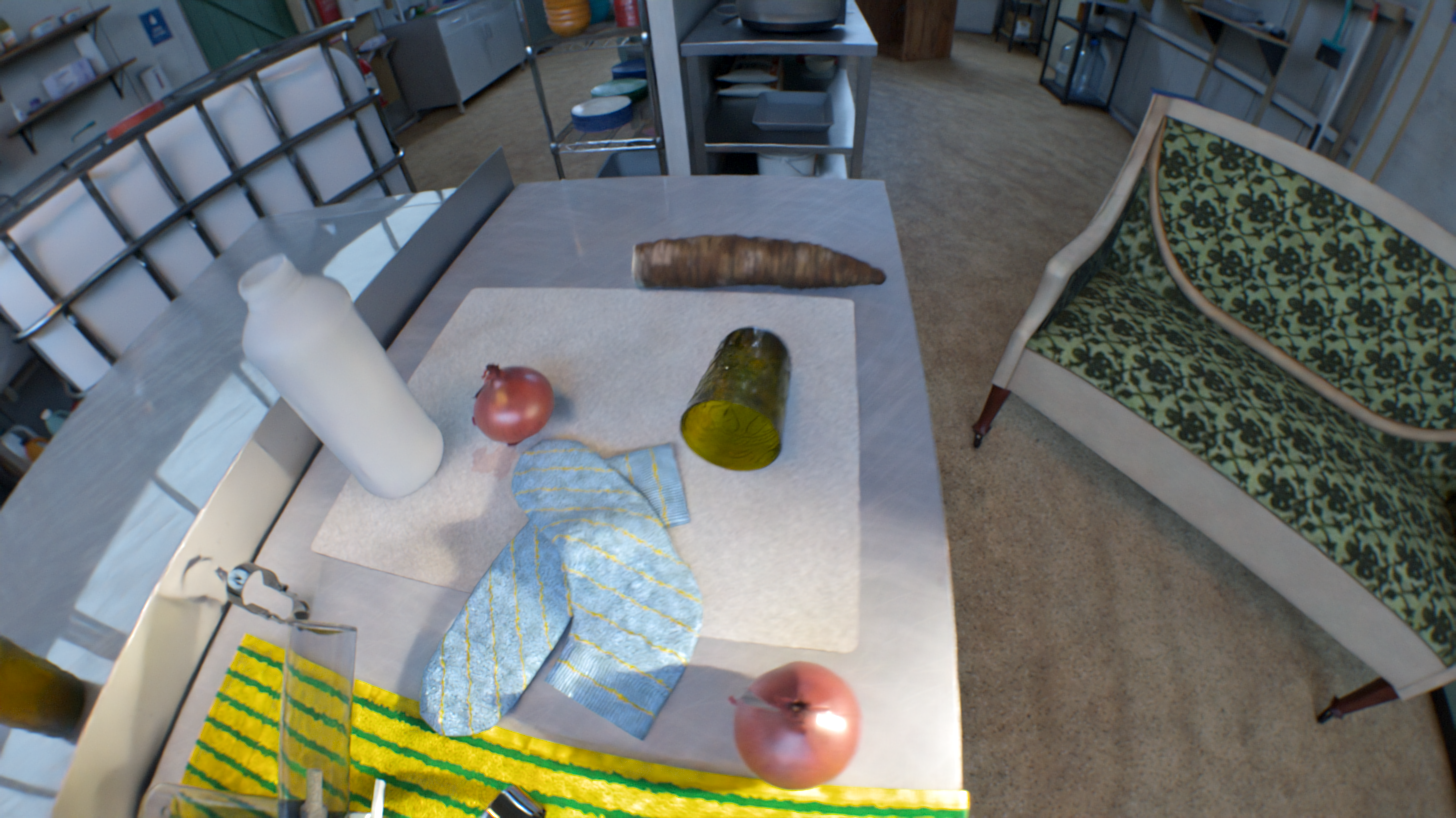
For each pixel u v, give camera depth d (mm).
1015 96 3525
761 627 344
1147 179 1128
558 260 658
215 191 1000
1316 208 799
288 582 387
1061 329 1111
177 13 1880
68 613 361
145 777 269
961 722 1010
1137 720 934
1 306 748
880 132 3009
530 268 653
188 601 337
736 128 1848
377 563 393
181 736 294
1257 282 990
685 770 287
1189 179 1030
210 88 886
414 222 790
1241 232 975
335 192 1324
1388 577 607
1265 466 807
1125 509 1284
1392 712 733
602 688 319
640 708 310
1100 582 1164
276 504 438
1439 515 642
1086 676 1024
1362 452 773
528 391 432
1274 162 845
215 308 713
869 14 4410
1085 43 3479
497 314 591
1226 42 2002
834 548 376
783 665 297
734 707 314
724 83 2116
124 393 598
